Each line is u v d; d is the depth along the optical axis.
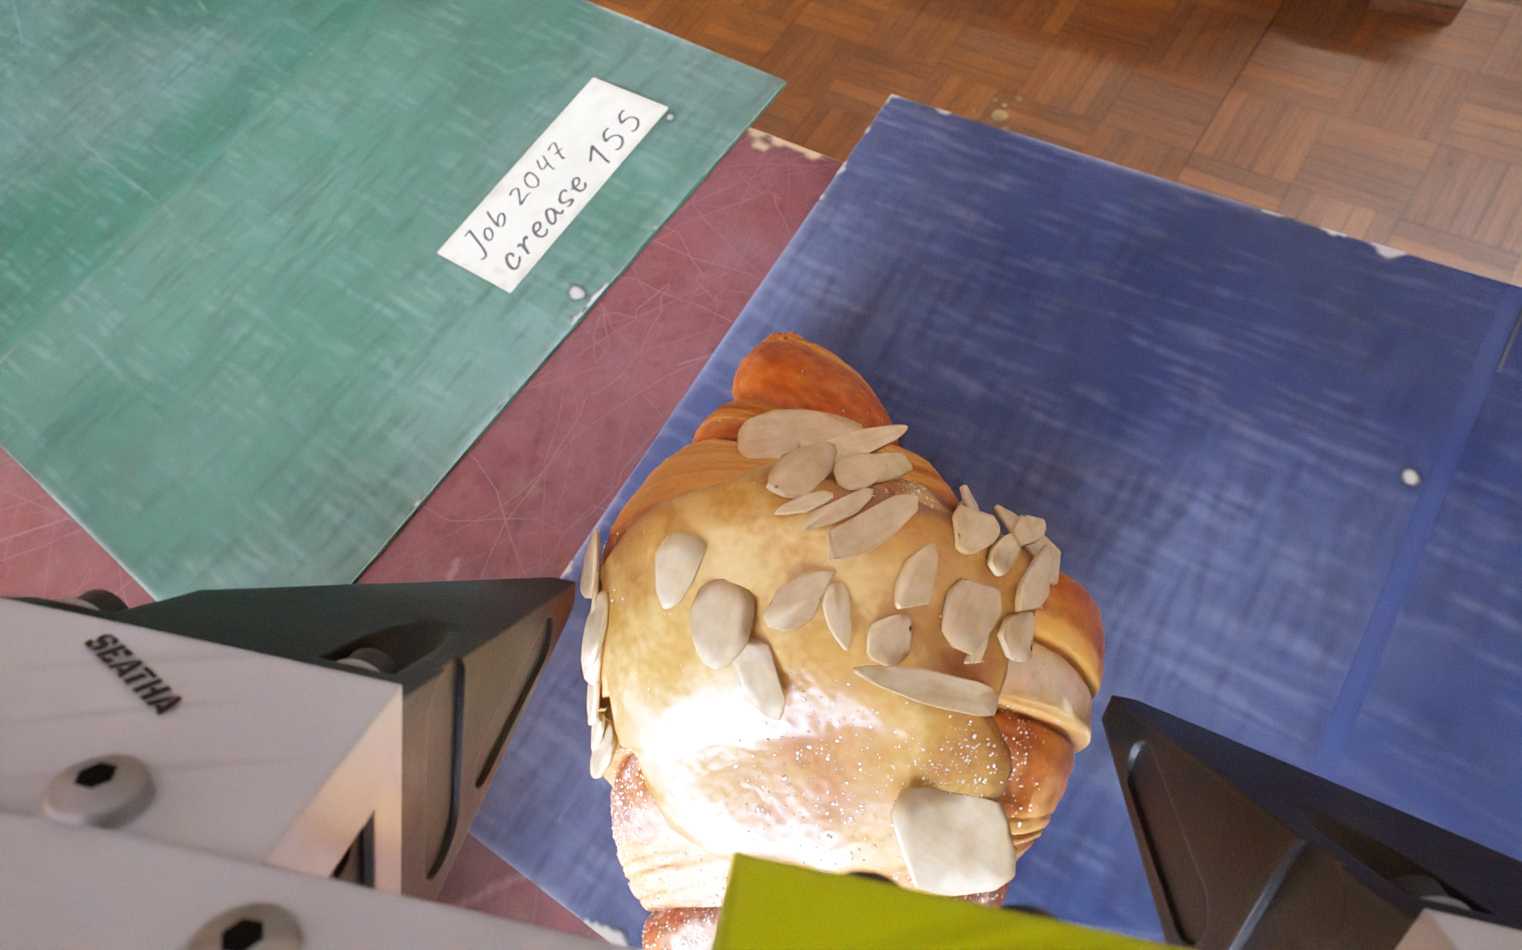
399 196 0.261
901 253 0.222
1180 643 0.174
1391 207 1.038
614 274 0.235
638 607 0.122
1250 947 0.092
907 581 0.109
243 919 0.050
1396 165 1.059
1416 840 0.093
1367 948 0.076
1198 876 0.104
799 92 1.275
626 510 0.139
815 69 1.287
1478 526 0.173
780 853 0.117
